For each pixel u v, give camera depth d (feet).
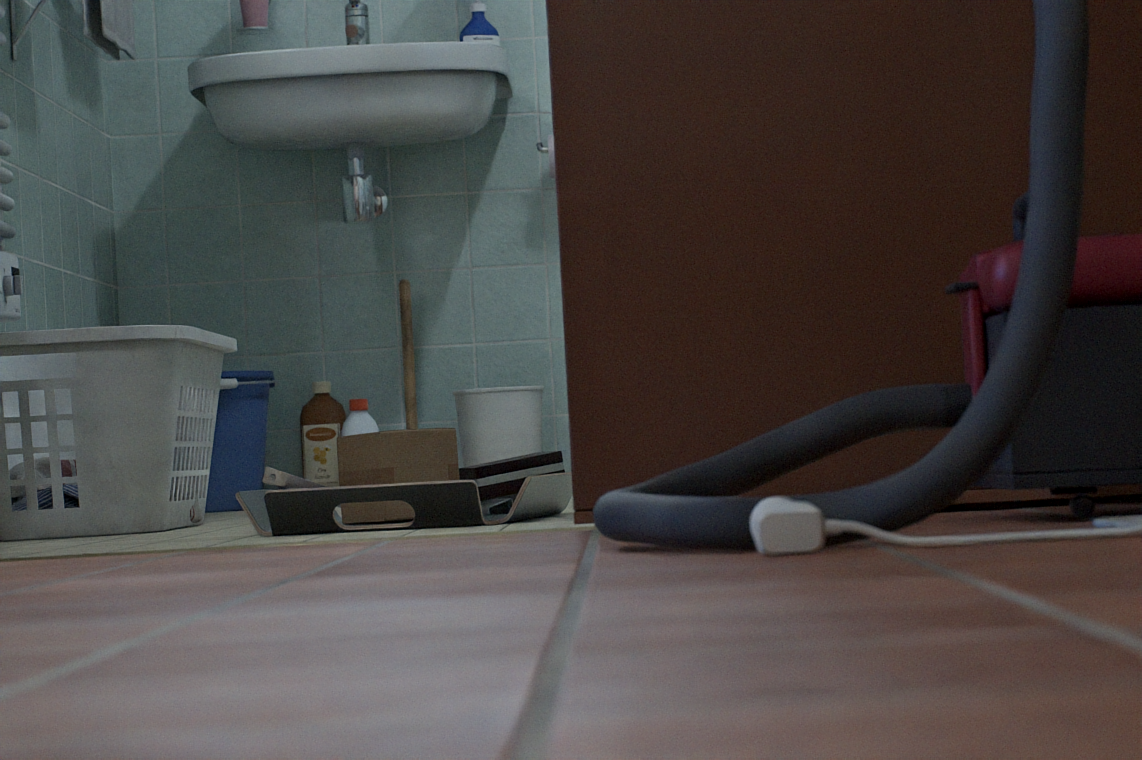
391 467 9.613
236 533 10.128
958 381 7.837
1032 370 5.706
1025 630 3.137
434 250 16.602
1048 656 2.766
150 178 16.648
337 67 15.121
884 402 6.796
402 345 16.292
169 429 11.118
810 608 3.758
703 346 7.854
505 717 2.431
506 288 16.587
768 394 7.846
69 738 2.463
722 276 7.858
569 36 7.886
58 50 15.226
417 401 16.578
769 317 7.852
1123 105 7.850
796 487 7.837
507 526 8.994
